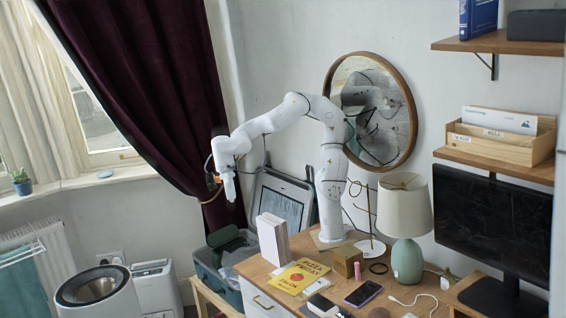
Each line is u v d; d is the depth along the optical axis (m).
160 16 2.430
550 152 1.434
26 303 2.726
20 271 2.674
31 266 2.703
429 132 1.840
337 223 2.192
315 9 2.106
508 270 1.576
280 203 2.643
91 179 2.821
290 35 2.288
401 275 1.893
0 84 2.665
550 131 1.411
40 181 2.812
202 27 2.547
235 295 2.346
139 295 2.900
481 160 1.476
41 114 2.731
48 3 2.142
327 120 2.011
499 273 1.805
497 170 1.429
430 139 1.847
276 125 1.999
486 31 1.478
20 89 2.659
